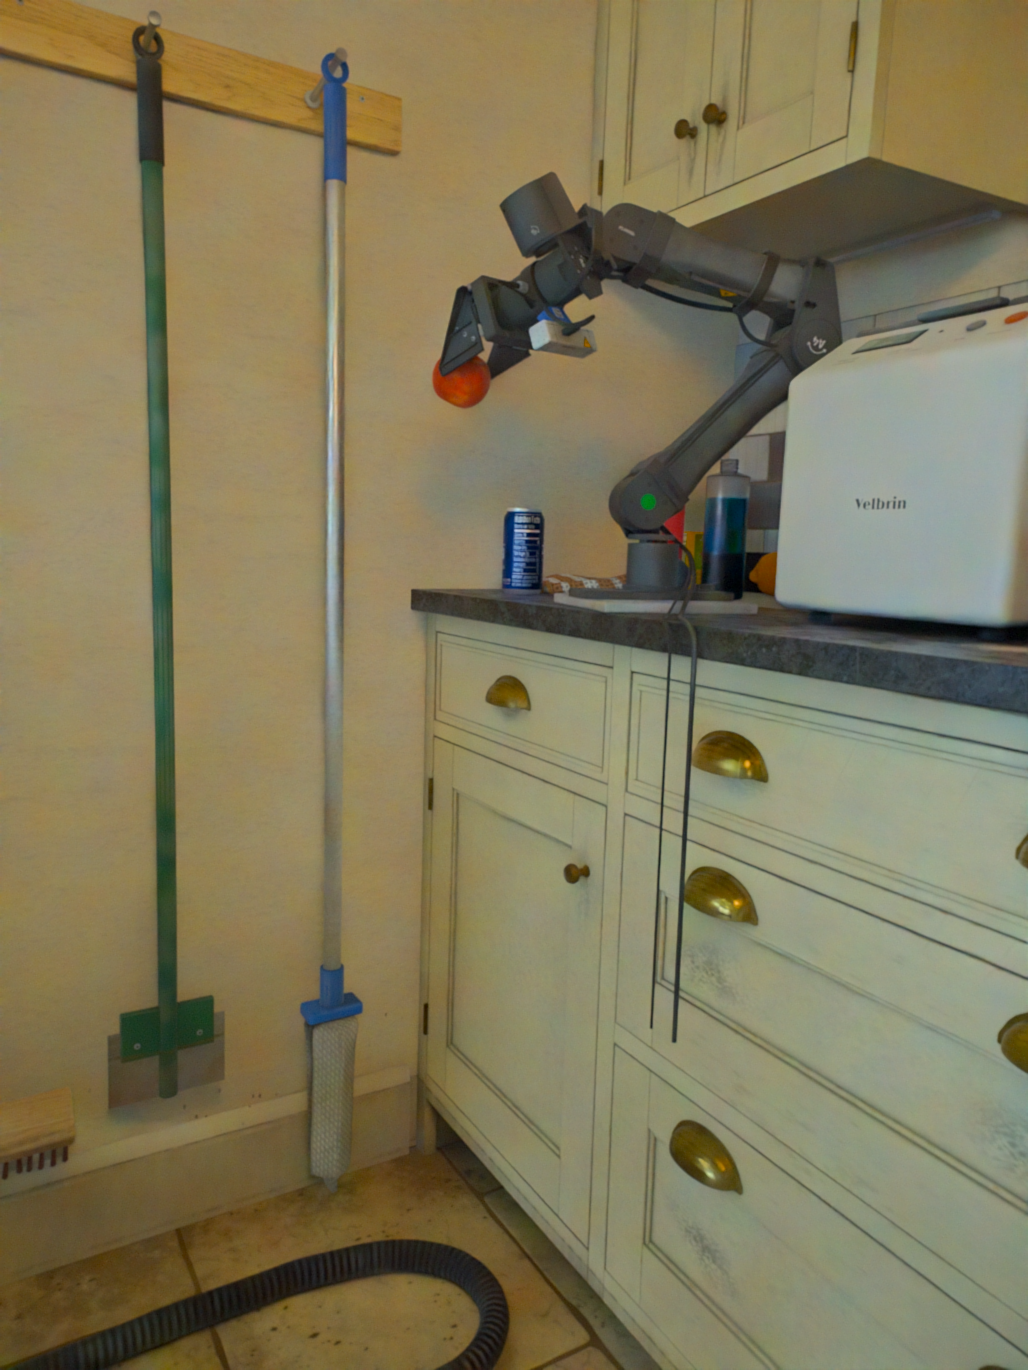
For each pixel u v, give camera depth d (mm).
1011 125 1242
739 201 1303
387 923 1570
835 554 1004
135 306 1275
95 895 1341
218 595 1372
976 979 750
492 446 1556
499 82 1486
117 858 1349
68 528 1267
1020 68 1236
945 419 893
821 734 869
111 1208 1392
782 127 1237
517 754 1313
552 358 1590
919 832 788
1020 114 1248
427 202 1453
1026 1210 729
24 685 1265
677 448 1143
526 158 1523
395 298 1446
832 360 1035
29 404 1229
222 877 1426
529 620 1220
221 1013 1390
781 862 914
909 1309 817
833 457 1002
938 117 1177
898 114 1145
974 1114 766
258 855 1449
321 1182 1550
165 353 1240
